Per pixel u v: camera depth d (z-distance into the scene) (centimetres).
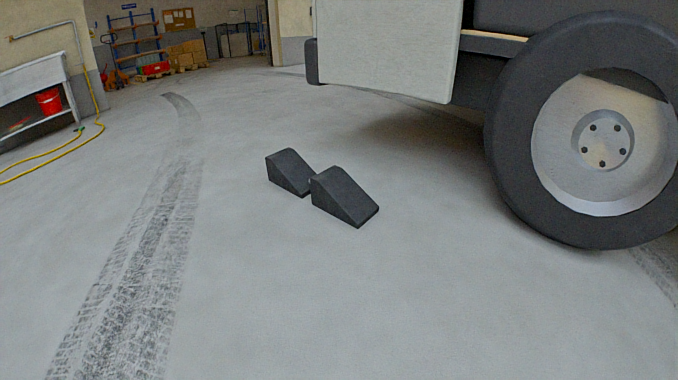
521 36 53.1
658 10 25.6
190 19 772.7
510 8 50.1
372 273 62.4
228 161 117.2
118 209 85.6
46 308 46.0
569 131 55.2
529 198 65.5
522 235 70.8
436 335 47.6
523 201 67.1
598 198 55.7
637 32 30.7
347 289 58.6
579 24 39.5
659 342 32.4
